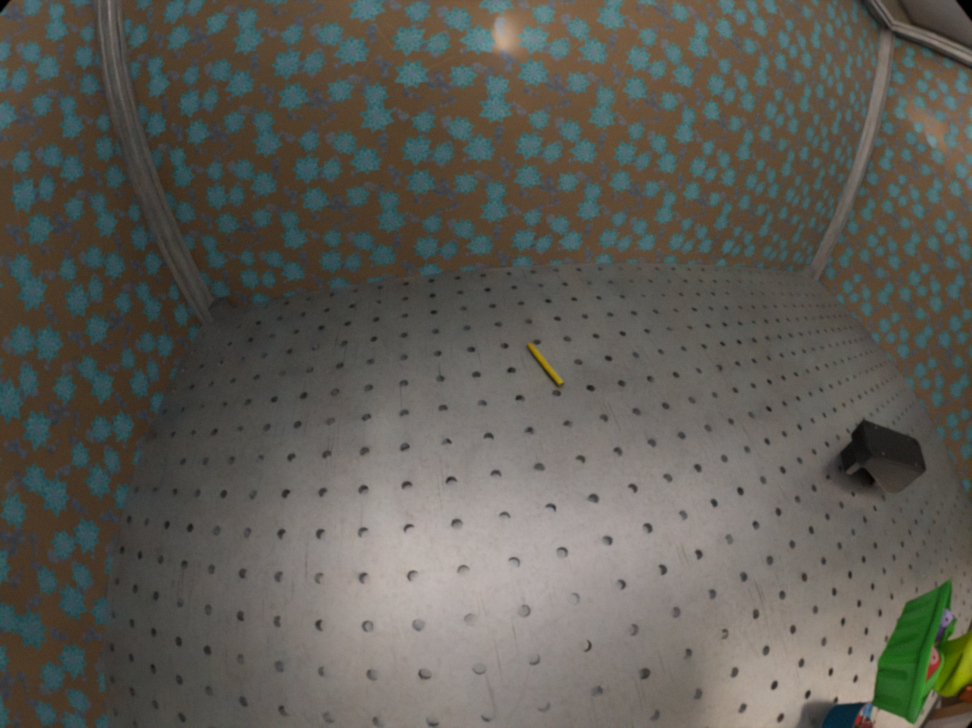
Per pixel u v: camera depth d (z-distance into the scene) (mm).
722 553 282
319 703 186
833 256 665
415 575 299
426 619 259
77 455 217
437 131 443
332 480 357
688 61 350
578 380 460
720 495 331
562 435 401
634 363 482
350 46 308
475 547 311
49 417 175
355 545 307
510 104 423
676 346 509
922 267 329
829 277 703
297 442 390
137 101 226
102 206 251
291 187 458
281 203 473
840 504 289
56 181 141
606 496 344
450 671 224
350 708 188
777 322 571
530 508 339
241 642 213
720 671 190
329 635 238
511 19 311
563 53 358
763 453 363
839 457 337
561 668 223
